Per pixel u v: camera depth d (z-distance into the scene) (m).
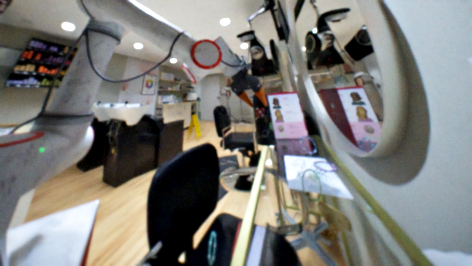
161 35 0.307
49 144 0.237
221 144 1.610
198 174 0.648
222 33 2.349
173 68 4.781
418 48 0.166
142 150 1.791
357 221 0.466
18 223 0.533
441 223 0.173
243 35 1.259
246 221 0.273
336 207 0.619
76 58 0.346
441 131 0.156
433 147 0.169
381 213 0.258
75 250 0.203
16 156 0.178
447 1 0.128
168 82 4.396
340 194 0.322
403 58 0.190
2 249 0.161
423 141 0.181
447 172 0.156
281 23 1.411
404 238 0.209
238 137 1.674
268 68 1.382
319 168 0.436
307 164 0.478
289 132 0.789
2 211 0.160
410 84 0.187
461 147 0.138
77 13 1.576
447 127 0.149
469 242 0.143
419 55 0.167
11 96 1.604
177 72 4.932
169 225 0.440
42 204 1.177
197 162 0.675
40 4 1.376
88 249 0.263
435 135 0.164
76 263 0.185
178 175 0.558
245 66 0.503
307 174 0.419
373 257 0.389
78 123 0.301
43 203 1.189
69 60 2.165
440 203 0.170
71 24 1.799
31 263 0.184
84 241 0.217
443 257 0.095
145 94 3.487
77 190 1.381
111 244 0.845
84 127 0.315
